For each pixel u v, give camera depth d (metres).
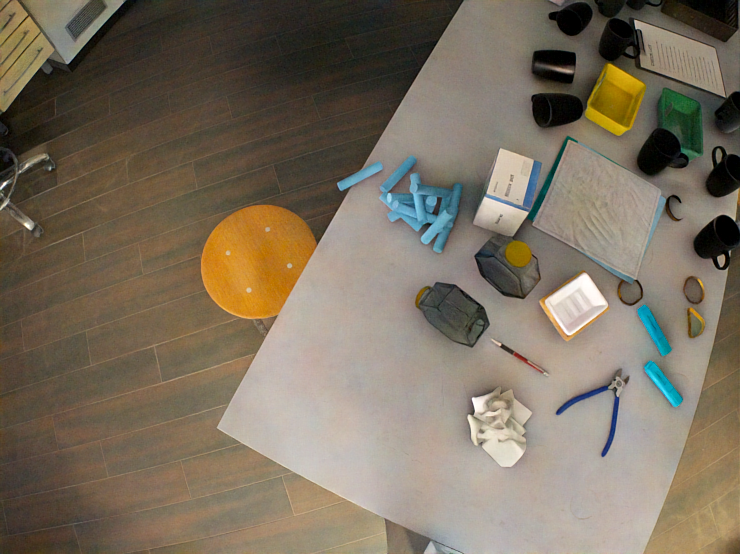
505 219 0.934
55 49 1.997
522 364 0.915
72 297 1.822
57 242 1.902
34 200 1.975
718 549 1.435
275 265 1.292
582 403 0.887
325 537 1.535
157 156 2.014
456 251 0.990
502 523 0.823
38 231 1.879
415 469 0.861
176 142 2.032
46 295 1.828
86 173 2.005
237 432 0.889
